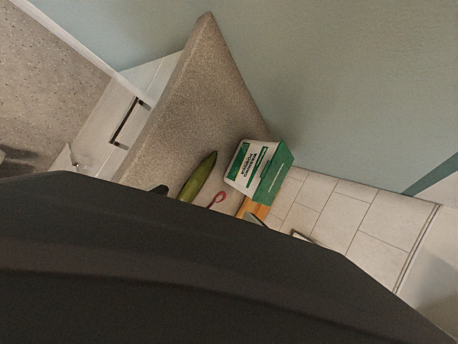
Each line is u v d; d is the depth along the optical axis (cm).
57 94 76.6
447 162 31.5
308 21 20.5
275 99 35.1
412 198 48.6
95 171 39.7
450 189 38.5
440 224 45.4
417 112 25.0
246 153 37.6
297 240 5.0
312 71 25.6
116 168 32.7
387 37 18.9
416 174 38.4
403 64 20.4
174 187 31.0
